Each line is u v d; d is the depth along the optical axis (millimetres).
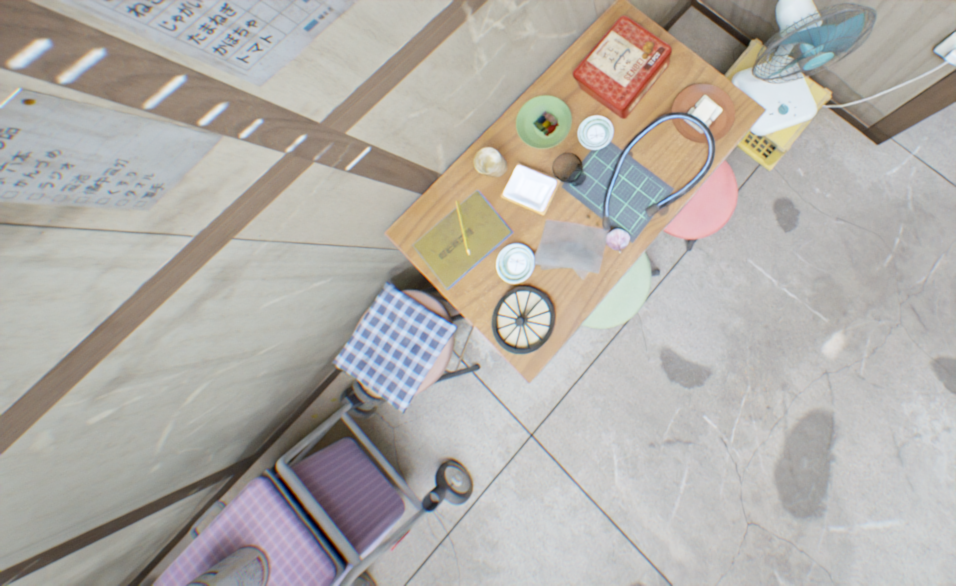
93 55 488
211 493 1425
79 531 1027
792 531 1435
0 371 641
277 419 1435
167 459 1110
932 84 1292
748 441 1501
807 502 1453
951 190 1689
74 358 719
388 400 1174
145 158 601
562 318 1083
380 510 1219
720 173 1323
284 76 681
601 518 1459
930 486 1455
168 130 600
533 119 1201
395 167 1045
